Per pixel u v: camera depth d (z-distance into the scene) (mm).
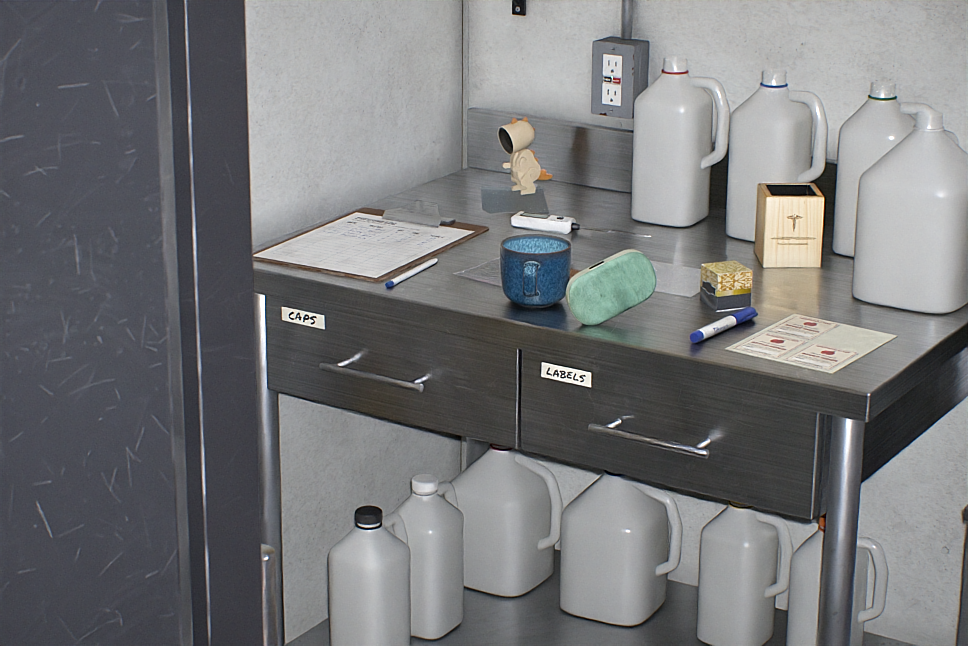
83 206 969
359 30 3247
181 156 1032
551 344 2714
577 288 2695
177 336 1063
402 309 2831
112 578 1034
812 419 2559
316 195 3227
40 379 965
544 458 3639
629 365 2658
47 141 941
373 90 3307
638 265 2709
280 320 2981
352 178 3301
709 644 3286
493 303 2809
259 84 3059
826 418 2572
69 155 955
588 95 3399
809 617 3379
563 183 3422
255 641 1147
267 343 3005
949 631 3301
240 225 1071
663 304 2810
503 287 2801
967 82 3049
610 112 3322
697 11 3254
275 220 3150
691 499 3497
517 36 3442
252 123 3061
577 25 3376
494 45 3471
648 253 3041
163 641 1077
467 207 3275
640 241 3100
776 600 3460
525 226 3155
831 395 2514
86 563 1015
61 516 994
